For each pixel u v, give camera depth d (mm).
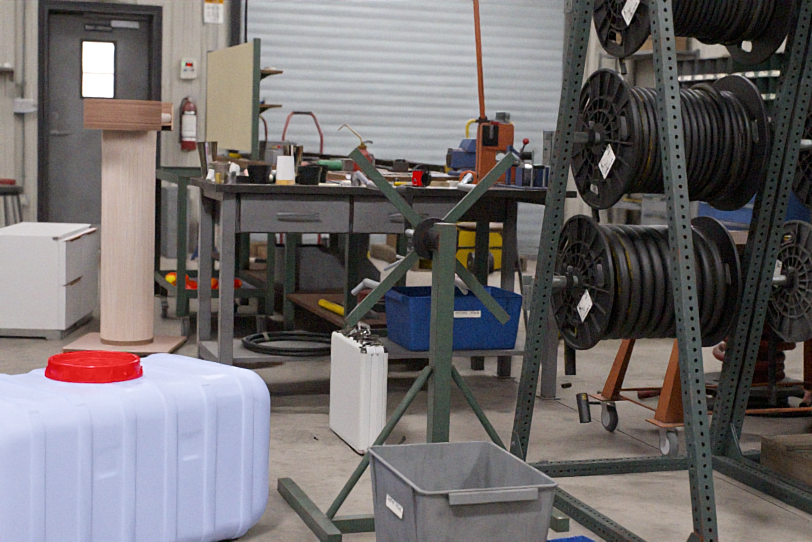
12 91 10739
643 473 4332
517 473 3232
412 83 11782
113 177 6224
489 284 9722
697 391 3218
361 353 4391
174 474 3253
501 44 12024
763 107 3956
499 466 3337
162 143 11173
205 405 3314
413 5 11716
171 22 11103
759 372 5357
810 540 3654
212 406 3327
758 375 5368
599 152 3978
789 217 9541
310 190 5040
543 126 12224
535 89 12172
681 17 3814
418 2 11730
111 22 11079
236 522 3431
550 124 12249
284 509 3788
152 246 6351
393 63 11710
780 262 4441
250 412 3427
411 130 11807
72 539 3045
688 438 3175
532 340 4050
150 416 3186
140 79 11253
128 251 6255
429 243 3616
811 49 4007
